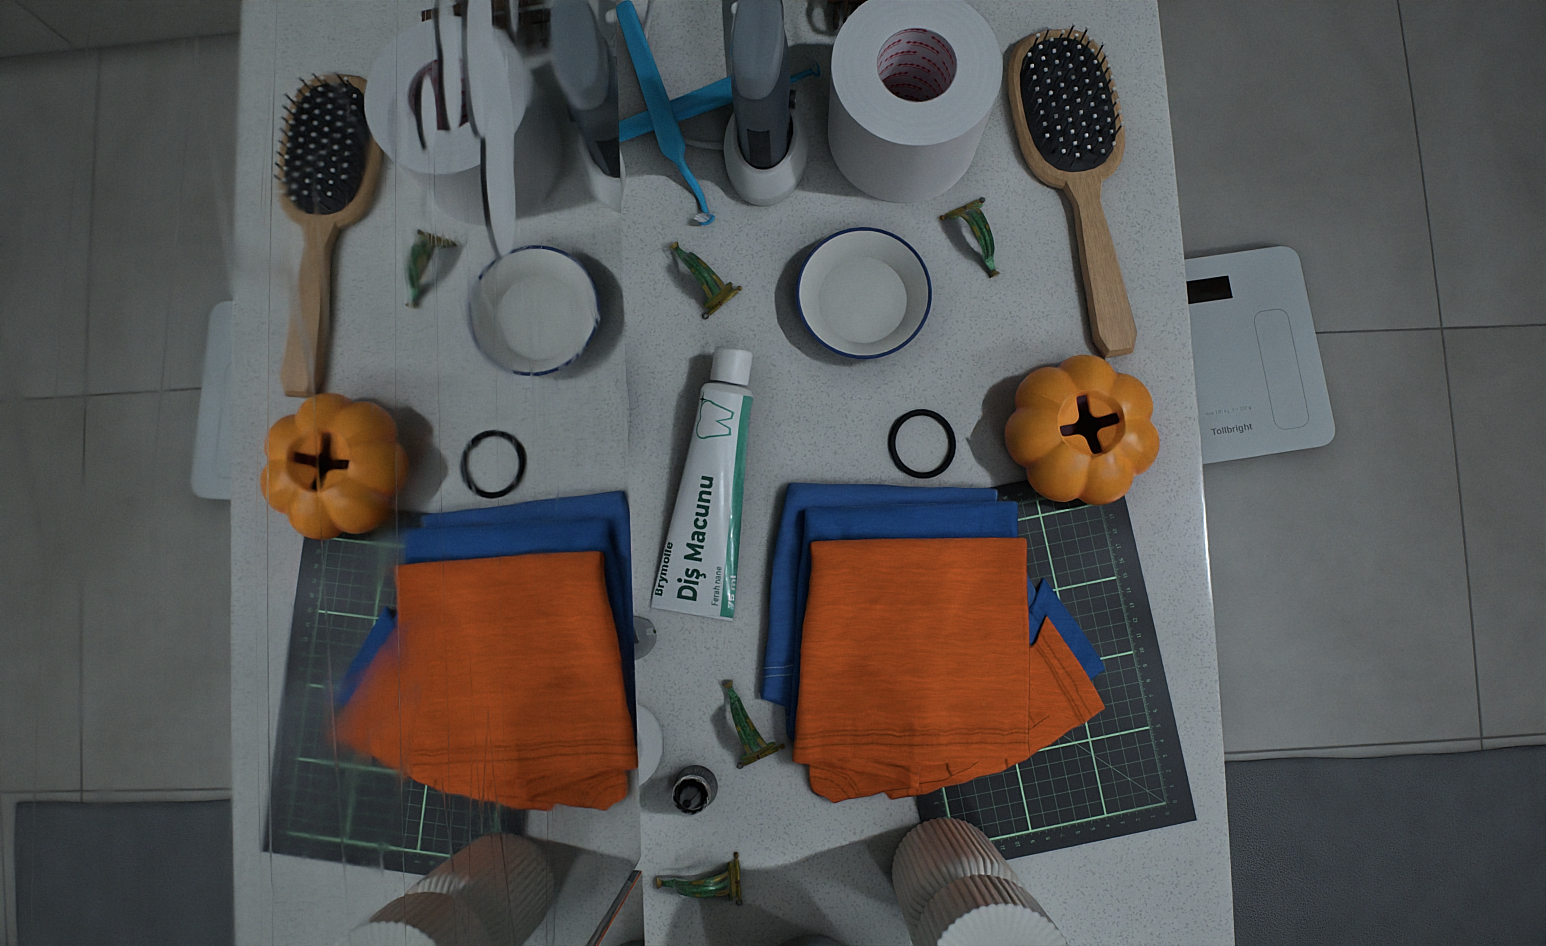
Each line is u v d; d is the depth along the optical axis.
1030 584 0.722
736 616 0.732
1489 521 1.557
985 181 0.753
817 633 0.701
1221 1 1.647
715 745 0.725
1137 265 0.744
